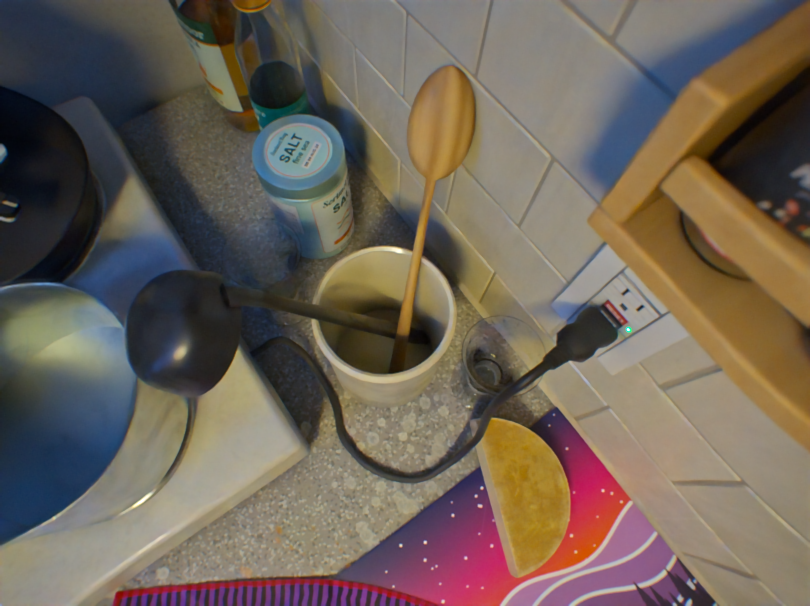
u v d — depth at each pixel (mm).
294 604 410
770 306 162
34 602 350
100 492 295
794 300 129
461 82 302
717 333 159
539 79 256
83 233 424
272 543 431
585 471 455
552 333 411
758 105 140
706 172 132
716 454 307
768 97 139
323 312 349
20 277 378
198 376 273
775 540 311
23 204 444
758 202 135
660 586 421
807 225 131
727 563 375
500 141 318
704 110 120
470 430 469
